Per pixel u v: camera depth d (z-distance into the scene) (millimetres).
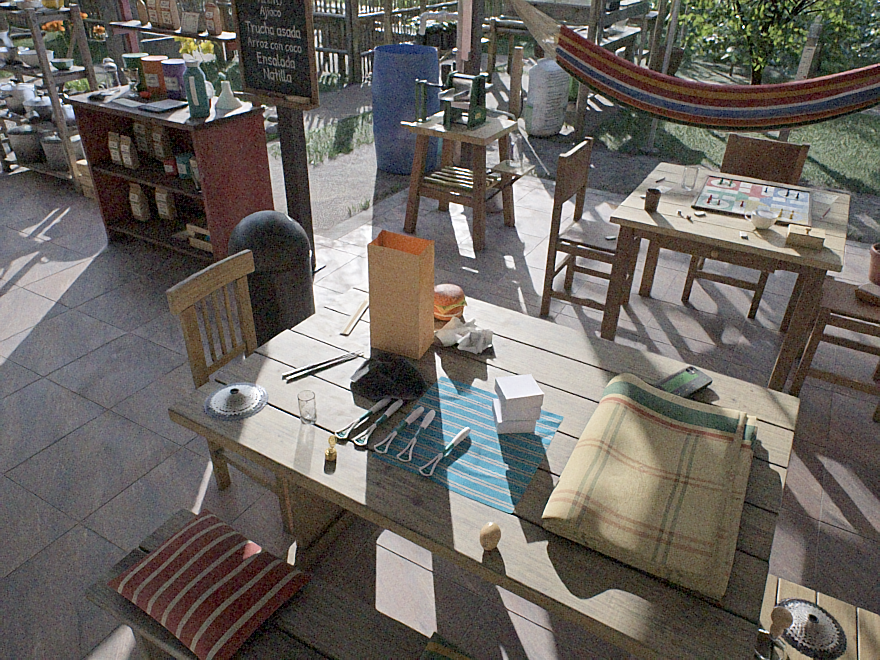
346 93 8013
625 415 1519
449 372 1747
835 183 5583
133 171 3860
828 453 2653
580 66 4589
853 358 3258
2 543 2165
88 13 11267
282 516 2193
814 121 4053
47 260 3940
